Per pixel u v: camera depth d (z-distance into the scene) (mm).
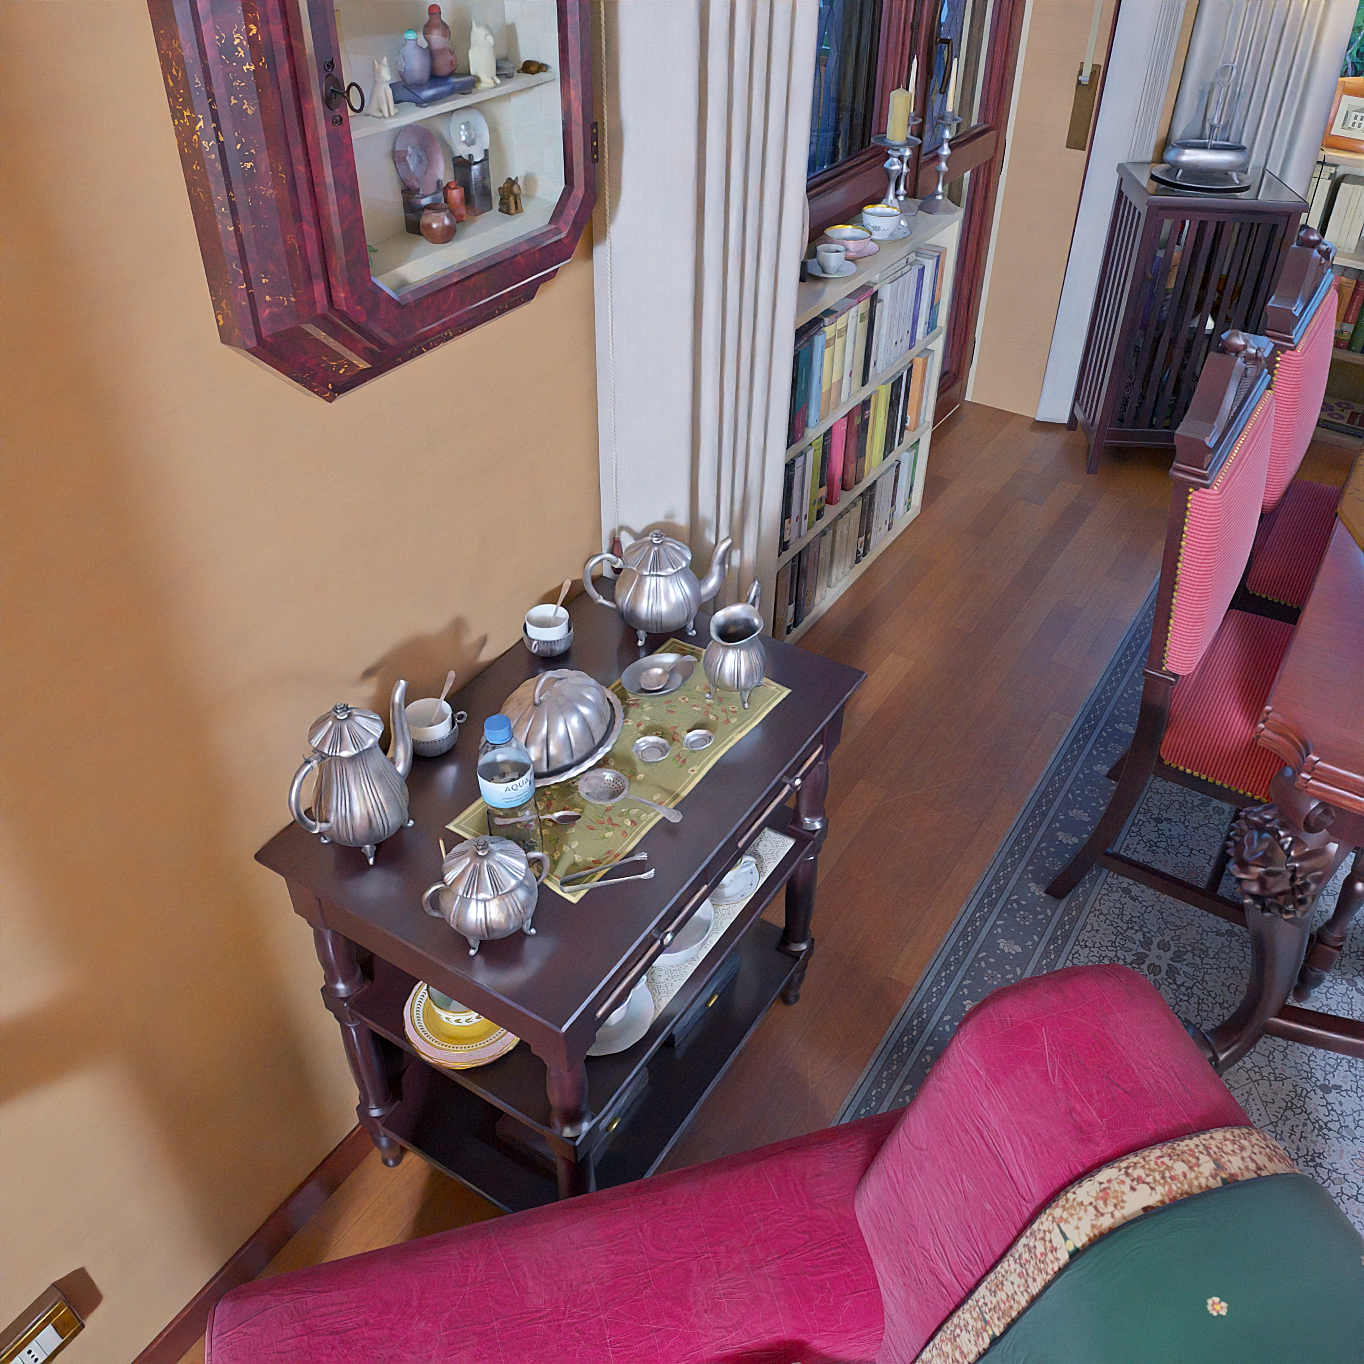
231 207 1059
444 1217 1820
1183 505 1777
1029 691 2842
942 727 2737
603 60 1427
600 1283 1149
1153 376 3486
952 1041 1094
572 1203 1232
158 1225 1523
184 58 978
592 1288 1146
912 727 2736
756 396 1934
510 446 1606
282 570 1329
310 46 982
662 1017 1593
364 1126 1807
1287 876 1648
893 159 2742
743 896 1743
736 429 1907
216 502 1217
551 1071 1376
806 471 2700
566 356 1643
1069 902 2323
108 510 1111
